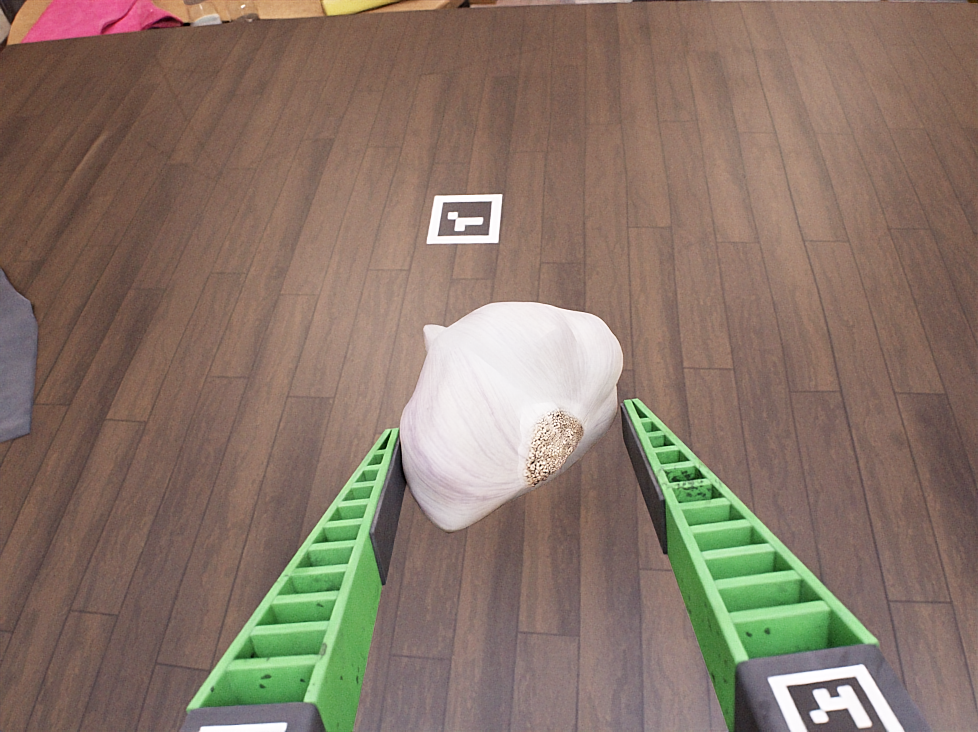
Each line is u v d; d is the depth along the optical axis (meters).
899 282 0.395
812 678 0.095
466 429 0.169
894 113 0.488
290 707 0.104
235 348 0.411
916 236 0.415
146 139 0.553
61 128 0.579
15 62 0.667
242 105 0.568
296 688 0.115
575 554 0.318
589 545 0.320
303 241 0.461
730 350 0.378
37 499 0.360
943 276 0.395
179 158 0.532
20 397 0.401
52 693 0.299
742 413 0.354
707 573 0.121
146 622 0.316
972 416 0.340
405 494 0.344
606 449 0.349
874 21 0.564
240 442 0.371
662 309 0.399
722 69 0.537
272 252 0.457
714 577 0.126
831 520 0.316
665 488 0.149
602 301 0.406
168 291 0.445
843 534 0.311
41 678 0.303
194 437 0.375
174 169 0.524
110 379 0.405
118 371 0.408
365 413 0.375
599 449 0.349
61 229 0.495
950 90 0.500
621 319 0.397
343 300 0.425
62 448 0.379
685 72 0.538
